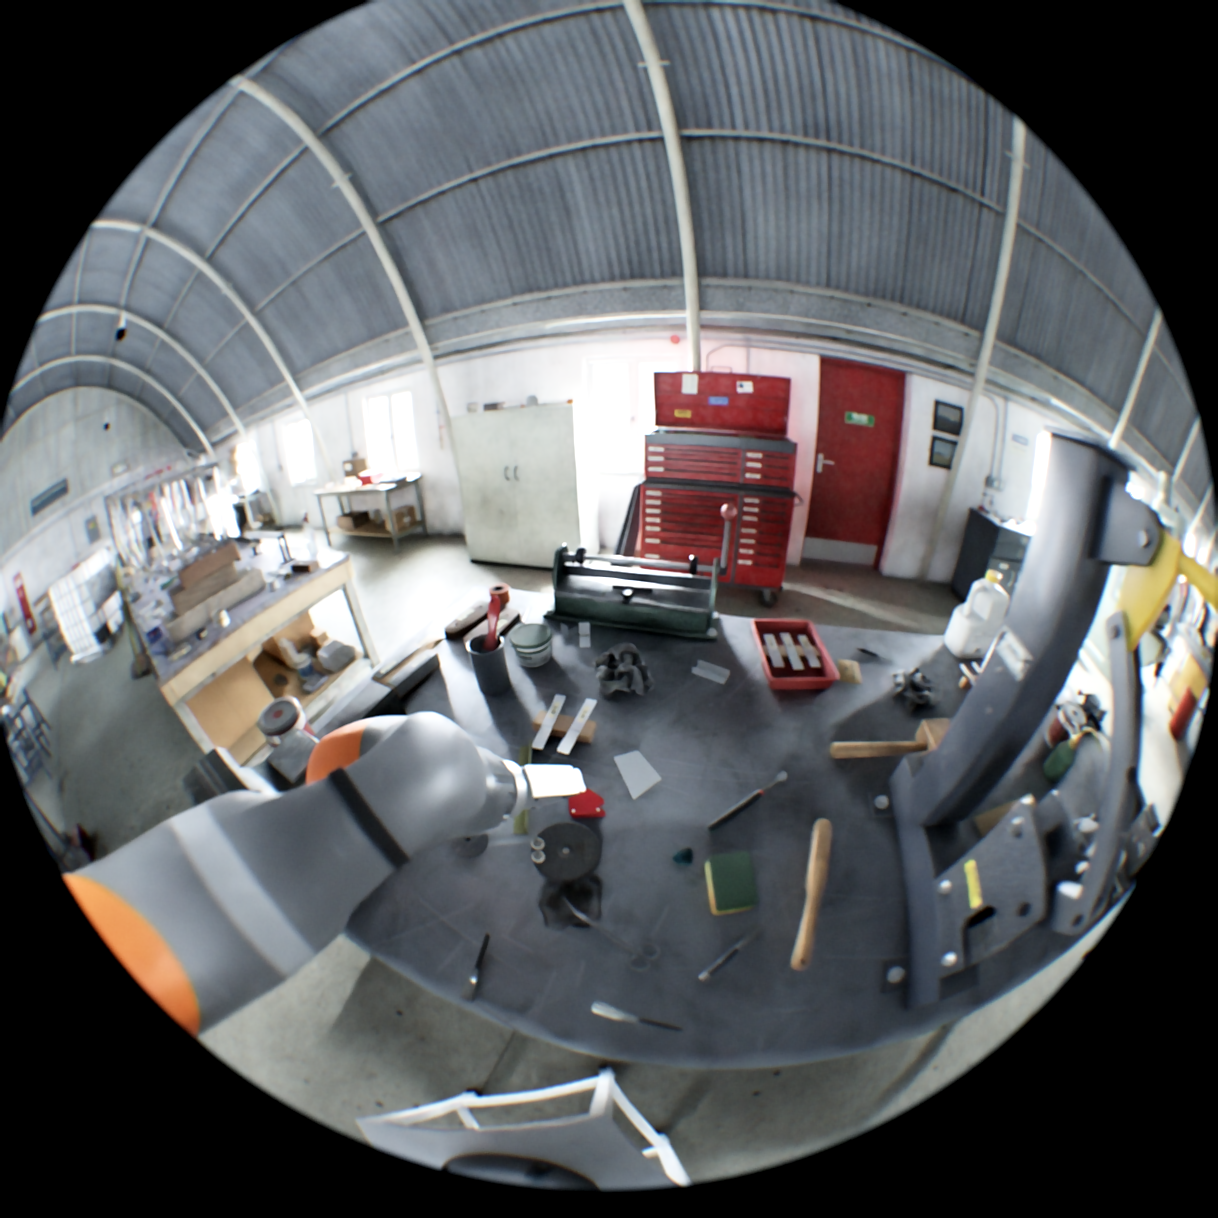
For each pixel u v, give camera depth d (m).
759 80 0.657
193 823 0.102
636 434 3.439
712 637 1.022
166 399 3.897
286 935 0.096
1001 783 0.417
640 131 1.255
